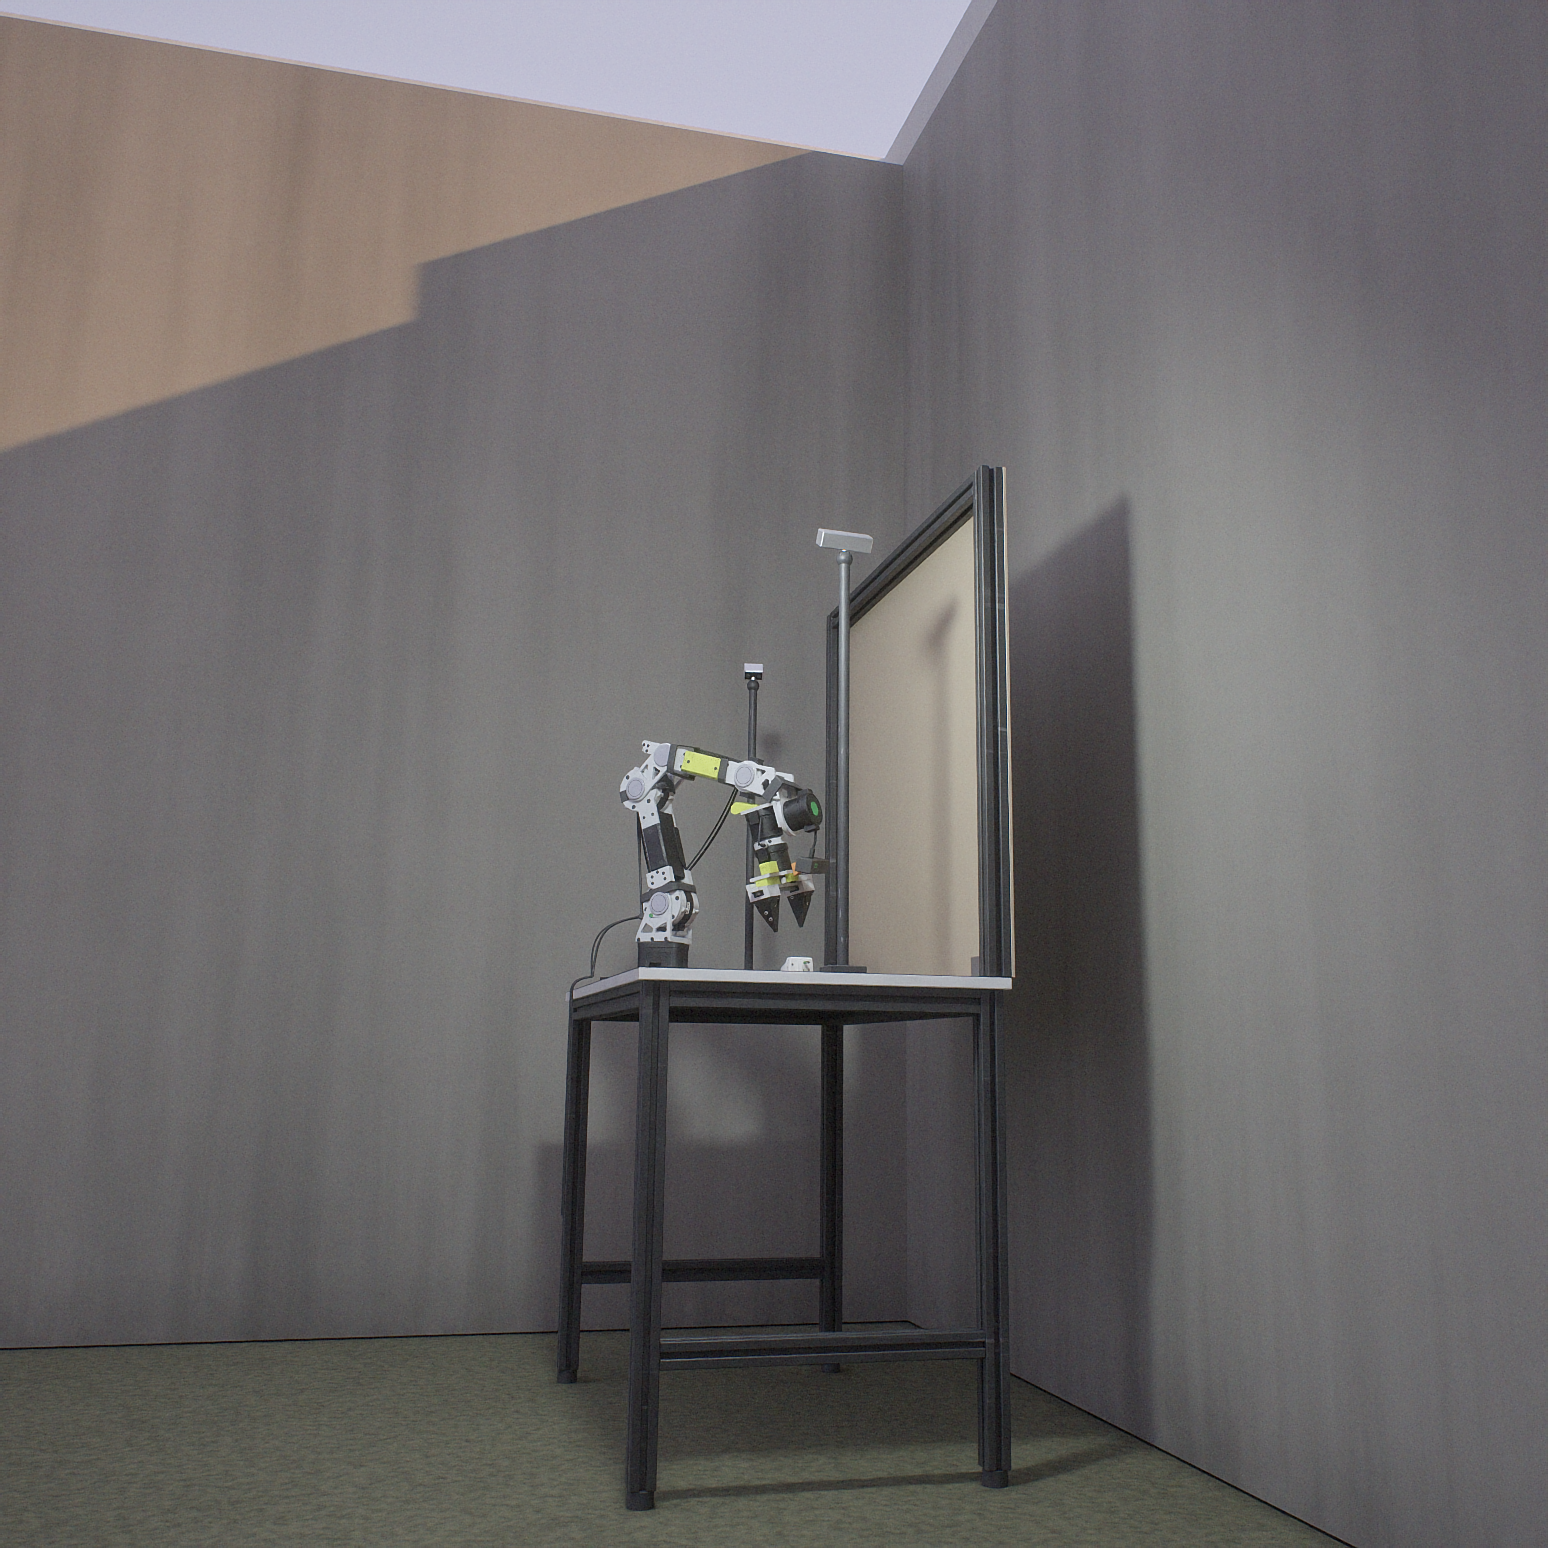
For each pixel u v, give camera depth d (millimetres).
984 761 2442
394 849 3574
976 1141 2354
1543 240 1778
